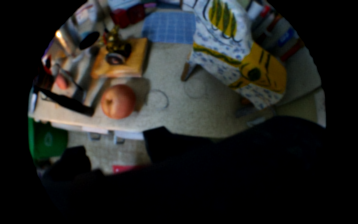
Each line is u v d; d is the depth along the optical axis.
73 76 0.306
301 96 0.200
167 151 0.071
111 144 1.167
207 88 0.319
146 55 0.325
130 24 0.344
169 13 0.357
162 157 0.074
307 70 0.149
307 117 0.183
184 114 0.307
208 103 0.314
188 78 0.320
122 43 0.250
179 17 0.355
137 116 0.300
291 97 0.237
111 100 0.239
